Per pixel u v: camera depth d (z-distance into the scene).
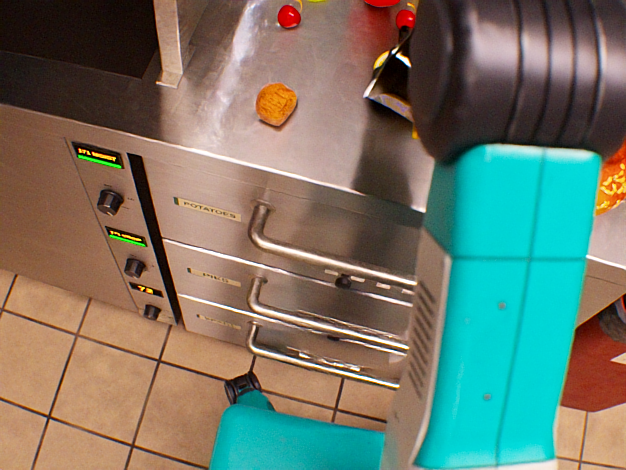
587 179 0.300
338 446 0.628
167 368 1.474
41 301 1.506
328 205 0.725
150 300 1.229
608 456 1.471
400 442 0.368
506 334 0.320
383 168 0.680
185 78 0.705
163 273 1.096
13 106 0.672
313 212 0.747
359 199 0.674
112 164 0.765
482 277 0.310
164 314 1.288
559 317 0.320
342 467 0.620
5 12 0.724
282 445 0.624
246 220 0.808
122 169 0.775
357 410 1.476
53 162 0.813
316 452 0.624
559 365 0.329
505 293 0.313
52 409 1.404
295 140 0.684
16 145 0.795
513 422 0.335
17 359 1.441
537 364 0.326
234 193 0.753
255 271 0.950
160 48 0.669
